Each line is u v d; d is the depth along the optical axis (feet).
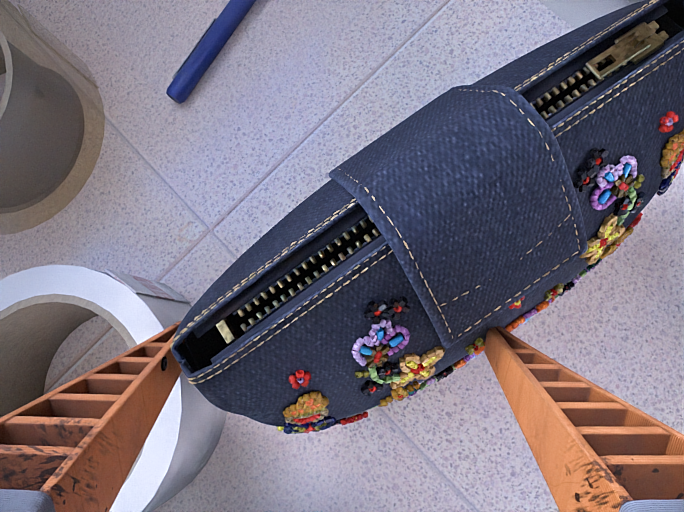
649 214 0.680
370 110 0.749
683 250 0.667
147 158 0.779
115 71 0.810
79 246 0.768
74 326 0.736
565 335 0.667
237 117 0.772
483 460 0.654
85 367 0.736
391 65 0.757
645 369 0.649
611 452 0.303
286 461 0.682
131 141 0.787
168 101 0.790
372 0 0.778
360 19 0.775
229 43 0.795
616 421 0.331
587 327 0.666
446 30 0.756
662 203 0.680
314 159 0.747
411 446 0.667
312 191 0.739
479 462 0.654
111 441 0.304
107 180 0.780
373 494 0.663
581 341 0.664
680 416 0.635
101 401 0.326
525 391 0.371
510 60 0.737
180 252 0.748
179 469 0.580
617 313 0.664
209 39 0.762
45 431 0.298
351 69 0.763
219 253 0.740
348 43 0.771
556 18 0.740
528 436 0.363
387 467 0.666
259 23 0.794
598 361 0.657
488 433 0.659
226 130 0.771
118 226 0.766
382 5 0.775
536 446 0.348
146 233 0.759
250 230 0.741
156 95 0.795
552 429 0.322
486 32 0.748
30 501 0.232
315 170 0.744
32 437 0.300
